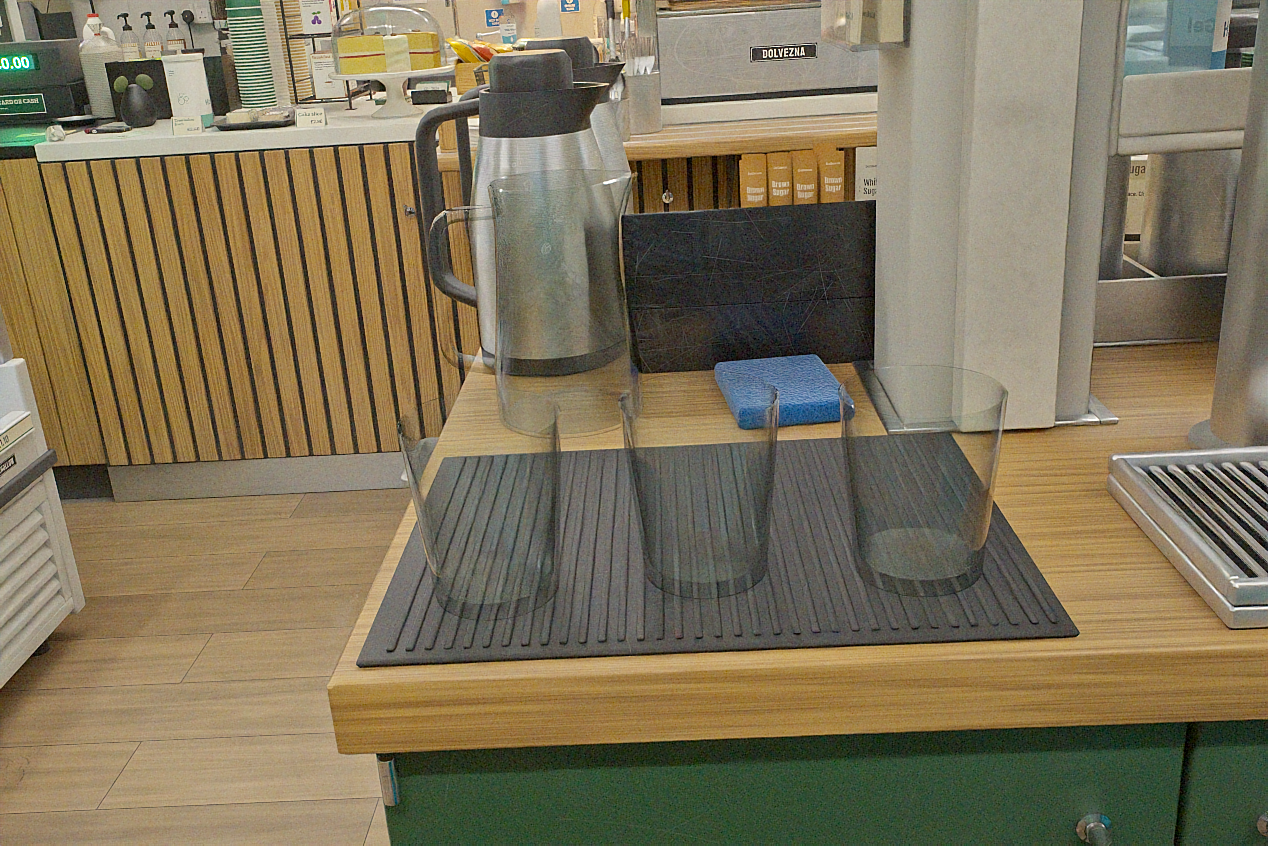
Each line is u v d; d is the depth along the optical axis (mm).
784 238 897
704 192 2770
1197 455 671
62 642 2428
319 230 2821
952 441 759
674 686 544
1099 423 783
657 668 543
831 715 547
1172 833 580
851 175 2750
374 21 5268
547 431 832
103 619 2507
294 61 3324
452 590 614
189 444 3017
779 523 664
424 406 2969
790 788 576
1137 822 578
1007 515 665
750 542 644
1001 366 755
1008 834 583
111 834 1859
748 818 583
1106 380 858
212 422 3008
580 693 546
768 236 896
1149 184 946
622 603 587
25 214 2844
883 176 829
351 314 2890
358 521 2886
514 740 556
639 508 691
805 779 574
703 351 929
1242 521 606
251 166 2772
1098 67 716
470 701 549
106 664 2336
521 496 716
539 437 822
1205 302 913
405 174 2770
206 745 2062
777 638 551
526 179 896
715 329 922
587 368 946
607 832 587
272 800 1910
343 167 2768
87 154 2788
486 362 971
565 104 894
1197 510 616
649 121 2610
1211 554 560
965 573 595
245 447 3017
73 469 3101
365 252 2837
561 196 901
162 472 3055
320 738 2059
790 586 594
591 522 677
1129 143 739
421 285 2861
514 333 935
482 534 670
